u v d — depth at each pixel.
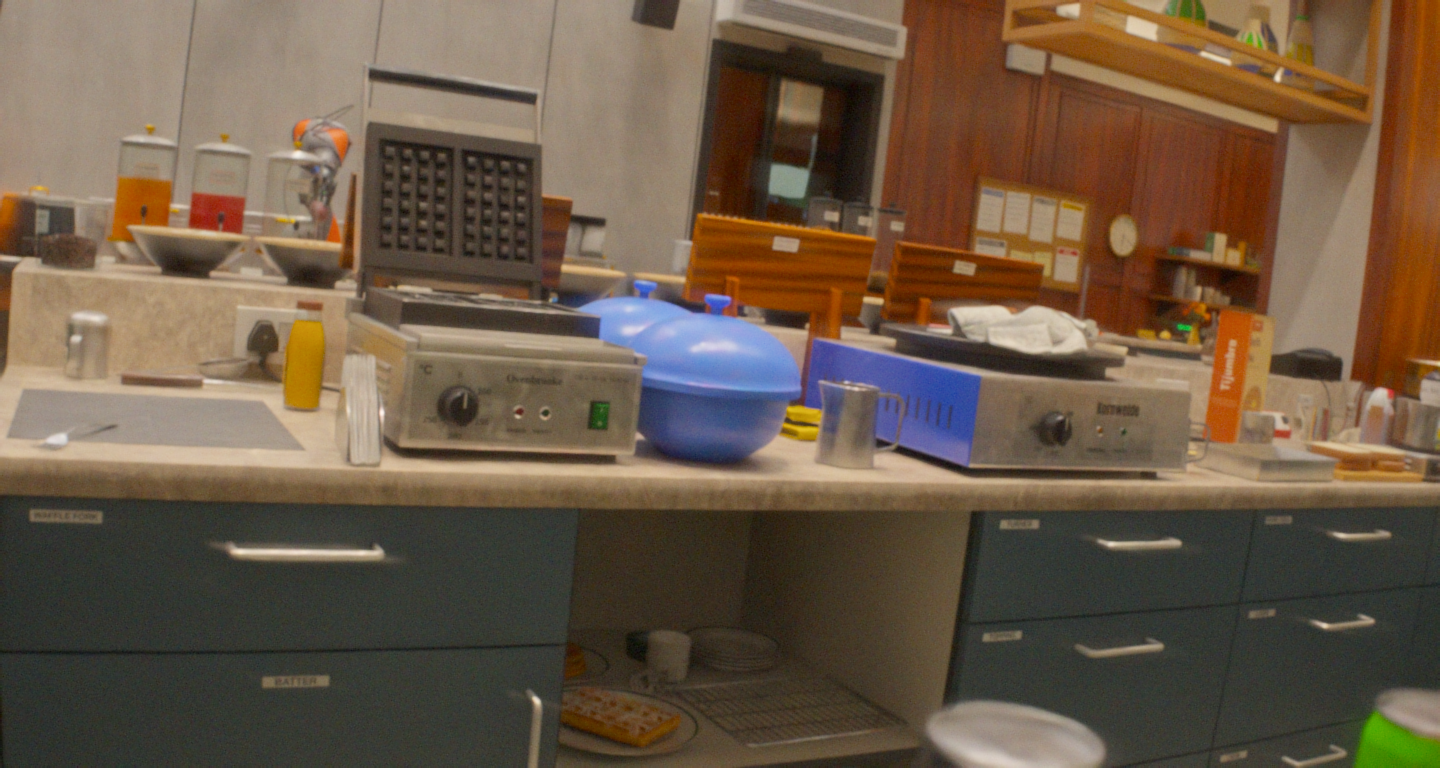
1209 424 2.610
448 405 1.432
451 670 1.450
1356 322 3.304
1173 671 2.062
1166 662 2.049
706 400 1.607
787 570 2.244
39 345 1.761
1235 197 9.362
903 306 2.413
